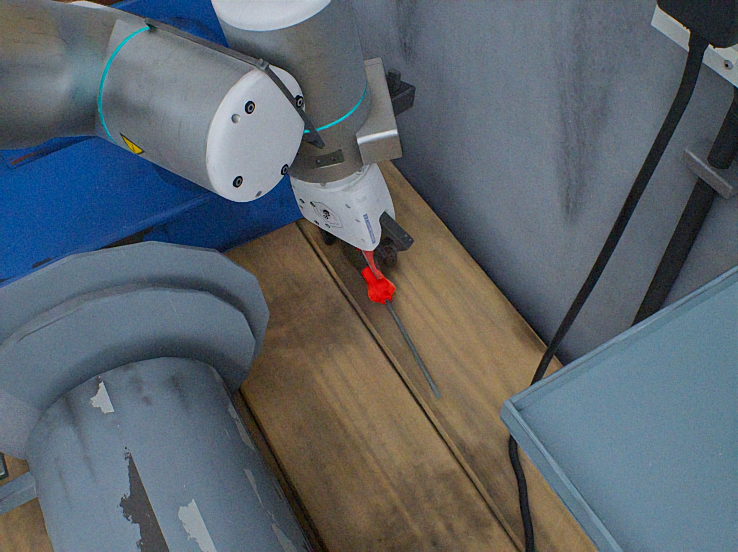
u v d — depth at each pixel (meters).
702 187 0.485
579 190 0.647
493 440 0.696
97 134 0.560
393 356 0.756
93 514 0.429
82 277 0.476
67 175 0.797
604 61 0.543
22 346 0.461
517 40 0.632
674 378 0.287
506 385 0.730
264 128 0.503
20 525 0.665
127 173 0.794
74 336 0.479
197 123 0.479
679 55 0.475
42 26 0.452
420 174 0.956
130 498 0.427
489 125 0.740
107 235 0.742
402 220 0.866
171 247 0.499
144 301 0.491
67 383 0.509
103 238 0.740
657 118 0.519
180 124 0.487
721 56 0.389
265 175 0.528
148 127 0.503
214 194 0.772
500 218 0.807
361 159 0.639
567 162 0.641
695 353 0.293
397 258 0.832
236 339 0.577
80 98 0.505
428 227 0.858
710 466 0.265
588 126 0.595
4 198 0.780
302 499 0.670
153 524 0.416
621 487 0.262
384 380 0.740
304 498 0.670
